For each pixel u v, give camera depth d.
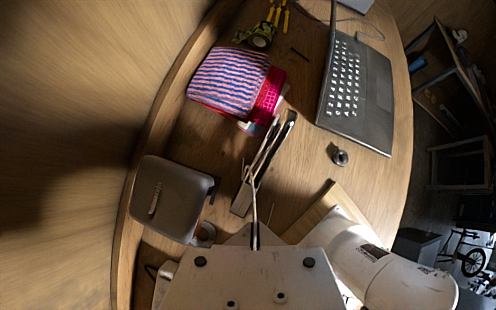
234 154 0.331
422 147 1.309
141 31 0.162
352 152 0.337
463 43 0.450
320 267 0.065
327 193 0.313
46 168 0.094
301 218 0.309
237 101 0.303
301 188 0.326
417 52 1.055
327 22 0.384
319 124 0.326
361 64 0.350
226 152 0.331
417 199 1.238
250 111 0.311
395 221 0.319
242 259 0.075
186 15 0.231
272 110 0.328
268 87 0.330
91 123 0.147
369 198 0.325
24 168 0.065
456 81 0.895
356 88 0.339
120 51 0.147
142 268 0.296
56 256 0.100
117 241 0.228
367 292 0.126
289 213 0.320
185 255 0.076
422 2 0.510
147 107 0.251
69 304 0.095
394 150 0.340
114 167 0.212
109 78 0.150
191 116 0.339
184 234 0.129
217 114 0.340
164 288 0.226
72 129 0.121
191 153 0.330
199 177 0.137
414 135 1.321
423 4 0.519
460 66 0.440
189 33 0.272
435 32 0.668
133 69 0.184
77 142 0.133
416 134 1.324
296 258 0.073
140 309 0.278
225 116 0.338
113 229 0.230
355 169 0.332
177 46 0.258
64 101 0.100
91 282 0.161
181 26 0.237
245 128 0.336
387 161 0.336
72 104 0.112
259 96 0.324
